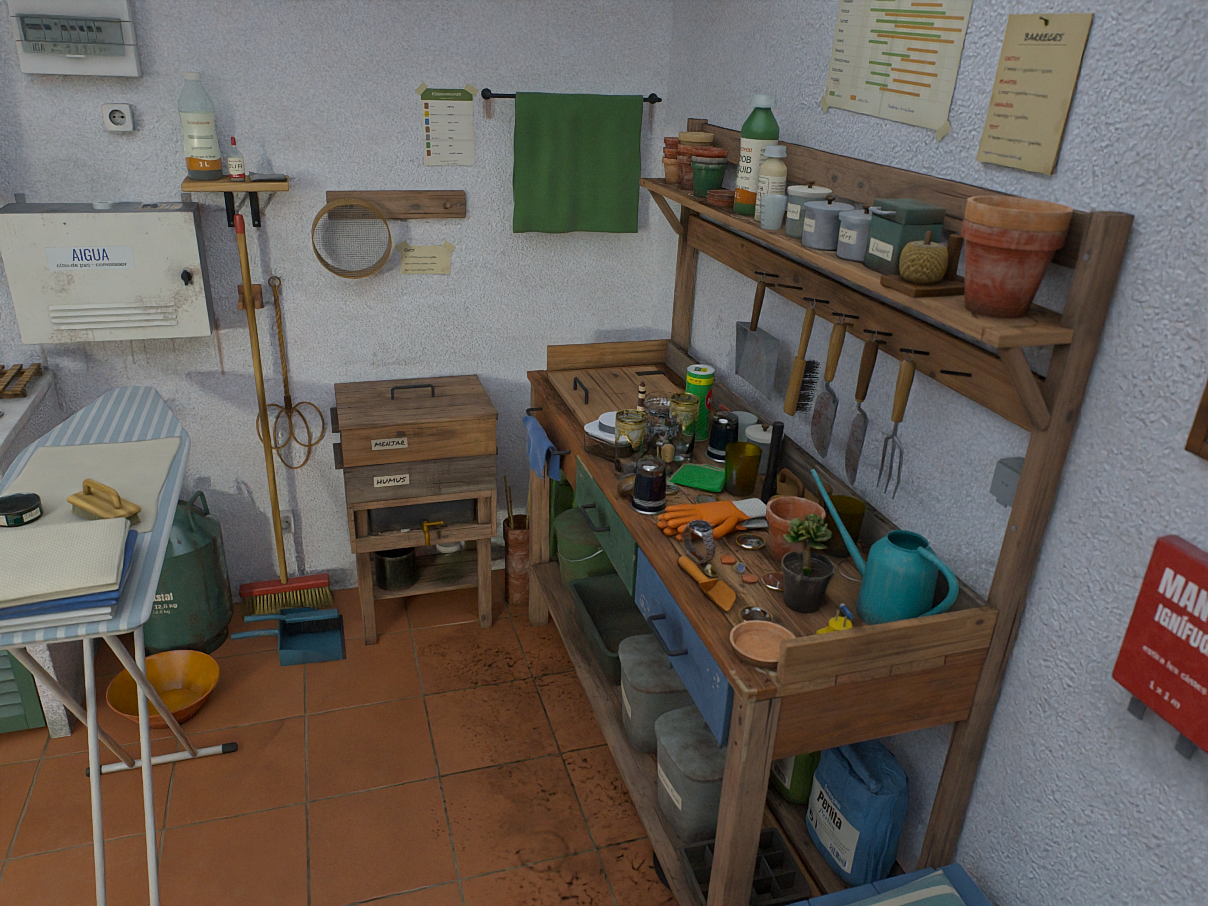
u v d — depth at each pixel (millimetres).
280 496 2904
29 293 2307
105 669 2674
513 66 2581
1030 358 1428
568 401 2375
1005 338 1229
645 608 1777
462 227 2725
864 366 1697
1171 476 1207
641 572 1781
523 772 2371
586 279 2915
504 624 2965
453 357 2886
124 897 1982
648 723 2058
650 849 2161
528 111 2556
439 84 2541
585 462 2110
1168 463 1210
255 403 2754
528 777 2355
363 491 2592
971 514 1596
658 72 2712
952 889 1512
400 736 2472
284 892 2011
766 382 2101
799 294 2005
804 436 2133
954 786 1621
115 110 2312
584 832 2199
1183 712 1180
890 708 1484
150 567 1602
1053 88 1329
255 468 2840
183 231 2356
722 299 2498
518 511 3196
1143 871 1308
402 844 2143
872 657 1413
